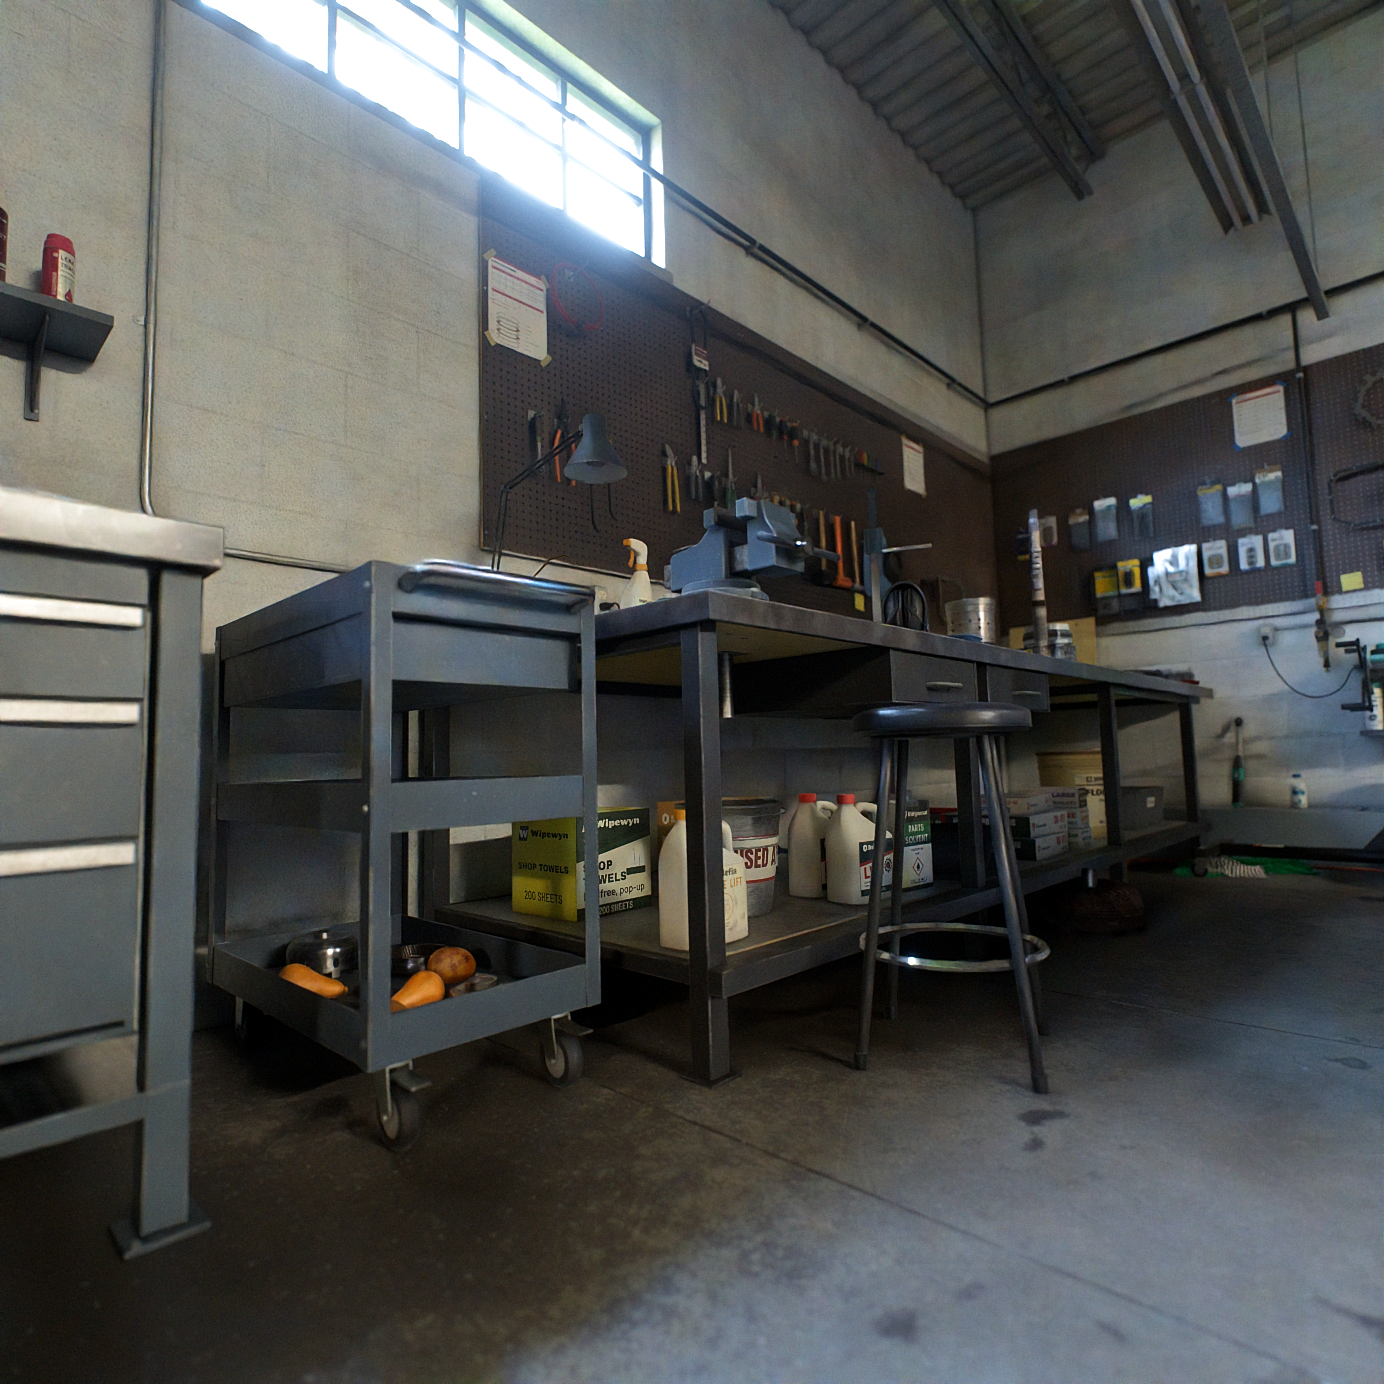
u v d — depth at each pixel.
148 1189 0.981
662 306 3.023
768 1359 0.761
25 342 1.654
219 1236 0.987
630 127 3.119
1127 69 4.201
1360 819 3.587
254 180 2.014
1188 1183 1.048
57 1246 0.975
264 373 1.995
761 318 3.500
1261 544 4.063
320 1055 1.606
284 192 2.065
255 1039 1.636
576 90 2.940
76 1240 0.987
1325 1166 1.081
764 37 3.690
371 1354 0.781
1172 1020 1.677
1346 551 3.842
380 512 2.183
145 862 1.032
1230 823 3.925
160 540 1.014
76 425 1.711
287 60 2.097
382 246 2.248
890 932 1.695
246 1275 0.909
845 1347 0.773
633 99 3.030
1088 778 3.327
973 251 5.215
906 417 4.380
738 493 3.259
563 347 2.662
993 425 5.108
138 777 1.005
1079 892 2.501
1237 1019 1.672
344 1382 0.746
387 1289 0.878
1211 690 4.153
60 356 1.701
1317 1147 1.133
